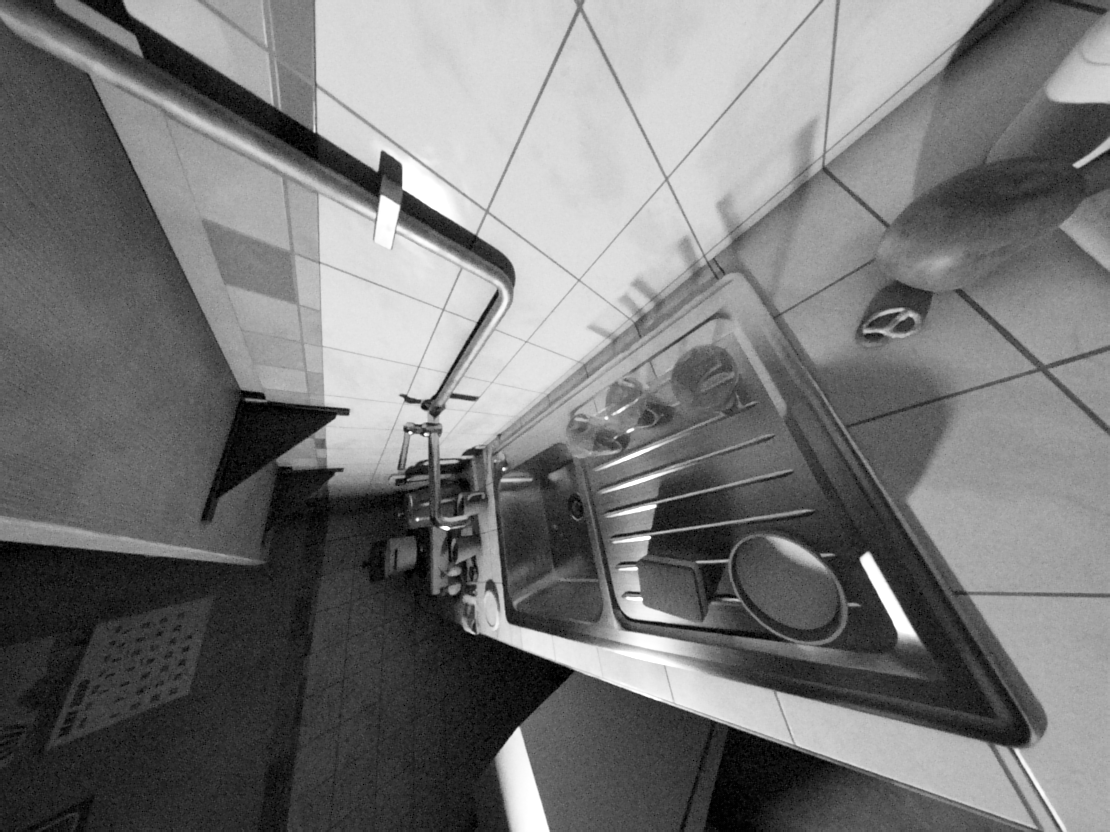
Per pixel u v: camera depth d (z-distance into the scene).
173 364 0.235
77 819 0.650
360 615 1.185
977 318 0.201
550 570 0.795
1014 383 0.187
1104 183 0.168
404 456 0.472
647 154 0.235
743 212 0.315
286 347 0.325
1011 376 0.188
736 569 0.289
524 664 1.603
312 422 0.446
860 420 0.245
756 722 0.278
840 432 0.252
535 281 0.335
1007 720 0.173
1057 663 0.164
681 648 0.344
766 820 0.834
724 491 0.333
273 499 0.630
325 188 0.181
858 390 0.248
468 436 0.780
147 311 0.199
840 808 0.720
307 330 0.311
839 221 0.271
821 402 0.265
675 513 0.378
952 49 0.215
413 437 0.685
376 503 1.324
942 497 0.205
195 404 0.277
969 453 0.198
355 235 0.235
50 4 0.110
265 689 0.931
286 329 0.302
